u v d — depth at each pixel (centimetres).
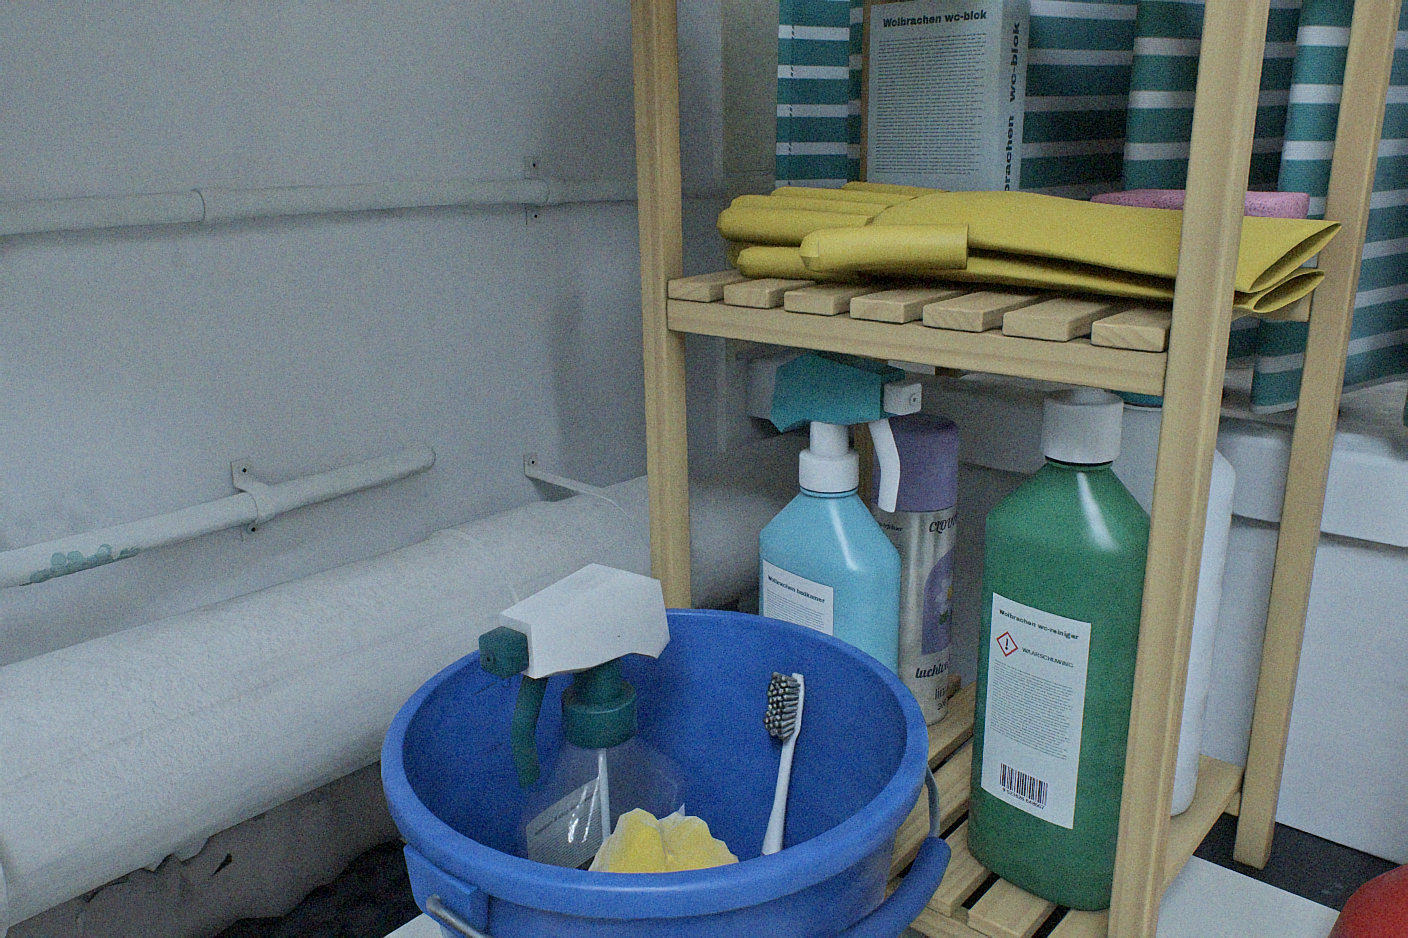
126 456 59.0
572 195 75.9
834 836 39.5
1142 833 50.2
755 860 38.3
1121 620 52.8
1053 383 103.7
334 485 65.6
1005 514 55.7
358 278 67.4
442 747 50.9
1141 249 48.7
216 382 61.9
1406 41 65.3
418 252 70.2
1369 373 72.2
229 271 61.3
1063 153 78.6
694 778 59.3
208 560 63.5
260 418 64.3
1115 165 82.1
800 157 93.9
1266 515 69.0
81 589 58.5
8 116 52.1
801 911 40.2
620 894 37.0
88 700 49.3
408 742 47.4
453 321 73.2
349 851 72.0
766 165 92.6
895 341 52.8
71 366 56.1
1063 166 79.0
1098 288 49.7
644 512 74.9
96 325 56.7
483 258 74.1
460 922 39.0
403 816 41.4
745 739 58.1
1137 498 60.7
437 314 72.1
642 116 59.5
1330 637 69.4
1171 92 68.2
